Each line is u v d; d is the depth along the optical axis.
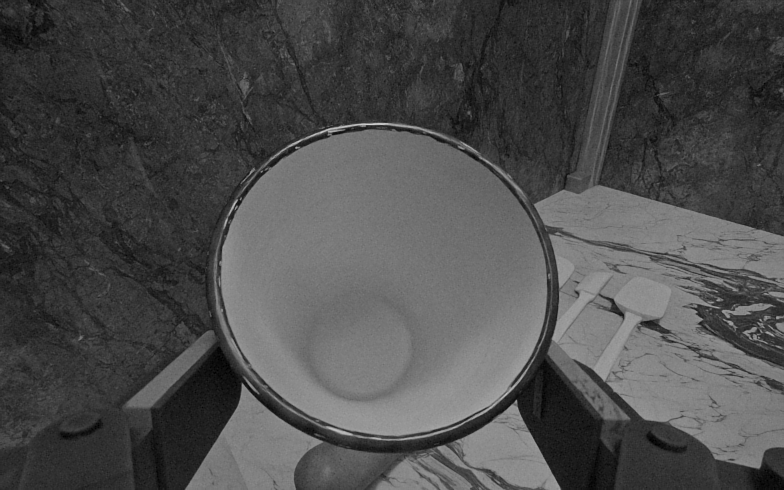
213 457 0.402
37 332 0.378
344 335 0.201
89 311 0.398
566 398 0.081
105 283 0.397
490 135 0.669
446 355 0.151
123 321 0.422
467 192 0.121
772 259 0.627
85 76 0.326
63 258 0.367
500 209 0.113
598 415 0.071
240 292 0.102
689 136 0.735
